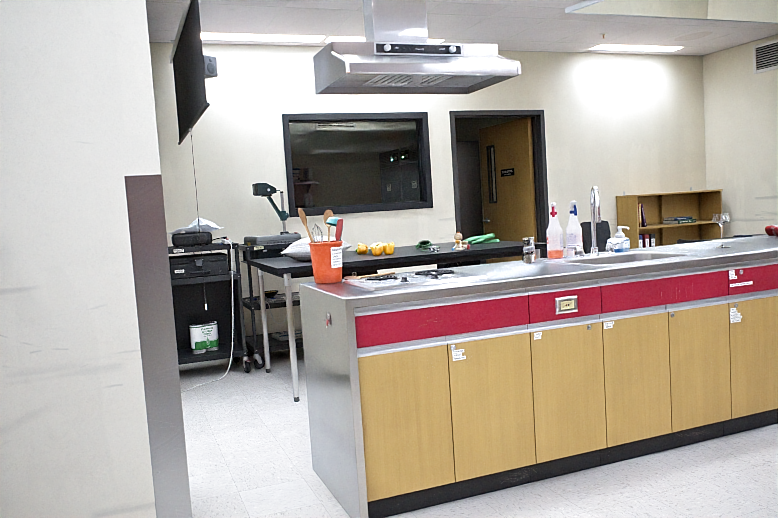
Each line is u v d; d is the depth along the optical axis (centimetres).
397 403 270.8
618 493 285.4
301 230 630.7
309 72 626.0
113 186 185.2
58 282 181.5
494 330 287.0
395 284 283.2
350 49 278.7
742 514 260.1
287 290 447.1
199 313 574.2
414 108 665.2
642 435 316.3
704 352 327.4
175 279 530.8
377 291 274.3
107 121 183.8
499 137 781.9
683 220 755.8
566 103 727.8
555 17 579.5
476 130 874.7
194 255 547.3
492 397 286.3
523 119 736.1
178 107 556.7
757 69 725.9
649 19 606.5
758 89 727.3
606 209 753.3
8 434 178.9
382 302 264.0
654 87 768.9
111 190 185.1
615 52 741.7
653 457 321.2
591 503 277.8
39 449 181.8
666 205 780.8
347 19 544.4
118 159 185.3
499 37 638.7
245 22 534.5
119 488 189.6
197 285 572.5
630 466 312.5
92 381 185.7
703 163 800.2
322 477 315.9
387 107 655.0
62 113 179.8
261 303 537.1
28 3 175.7
